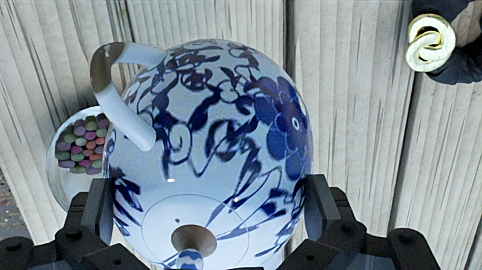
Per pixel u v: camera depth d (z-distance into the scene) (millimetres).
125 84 450
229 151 256
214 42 292
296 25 459
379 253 231
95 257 210
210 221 260
